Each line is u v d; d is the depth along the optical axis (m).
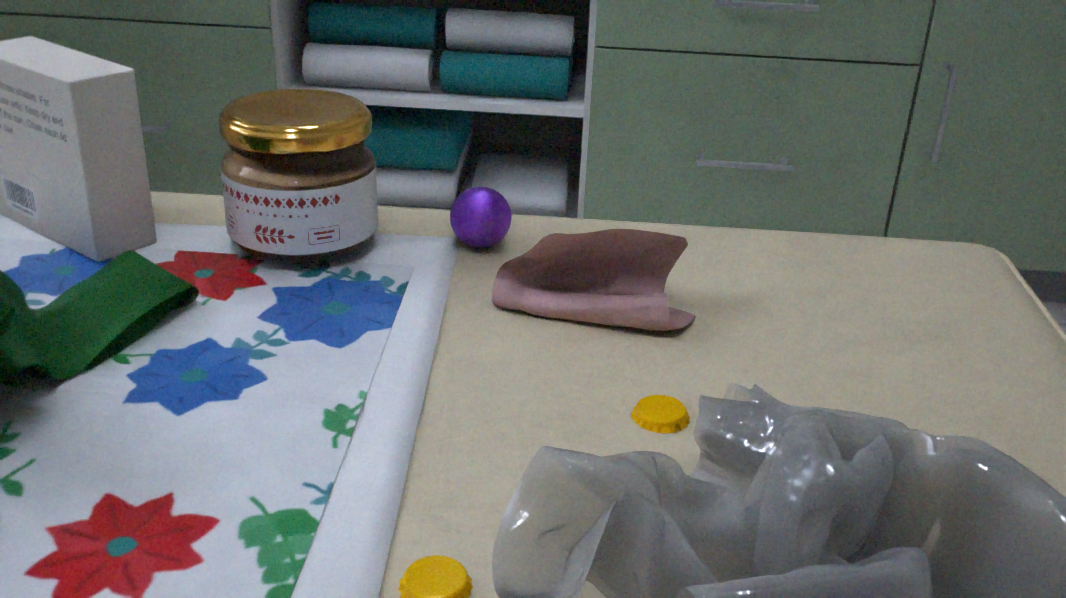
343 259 0.719
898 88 1.968
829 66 1.958
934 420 0.580
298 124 0.661
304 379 0.585
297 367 0.596
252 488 0.501
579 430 0.558
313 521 0.482
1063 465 0.548
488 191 0.731
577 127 2.569
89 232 0.690
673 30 1.945
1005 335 0.668
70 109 0.652
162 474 0.507
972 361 0.638
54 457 0.515
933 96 1.969
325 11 2.084
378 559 0.463
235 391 0.571
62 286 0.668
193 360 0.598
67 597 0.435
